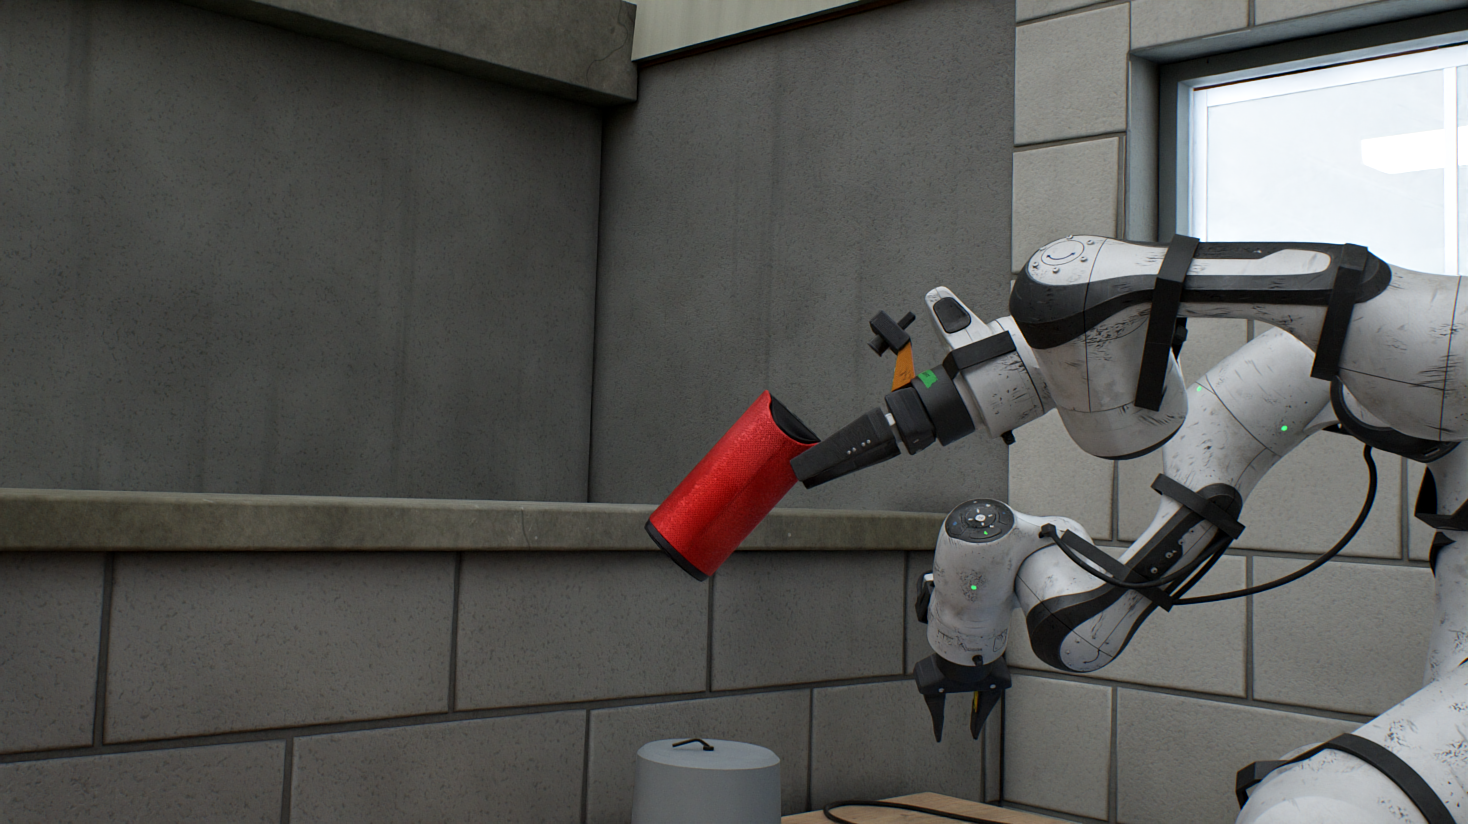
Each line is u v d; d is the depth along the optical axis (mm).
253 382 2667
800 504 2740
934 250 2564
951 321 1271
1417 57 2133
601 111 3228
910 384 1300
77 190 2470
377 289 2843
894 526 2181
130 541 1428
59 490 1575
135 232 2533
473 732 1713
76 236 2466
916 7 2635
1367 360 1024
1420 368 1005
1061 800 2297
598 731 1834
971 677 1714
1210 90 2359
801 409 2756
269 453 2683
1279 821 884
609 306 3175
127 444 2511
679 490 1313
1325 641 2026
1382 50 2144
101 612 1436
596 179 3212
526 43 2959
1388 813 872
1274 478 2094
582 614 1825
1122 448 1169
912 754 2232
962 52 2554
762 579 2033
